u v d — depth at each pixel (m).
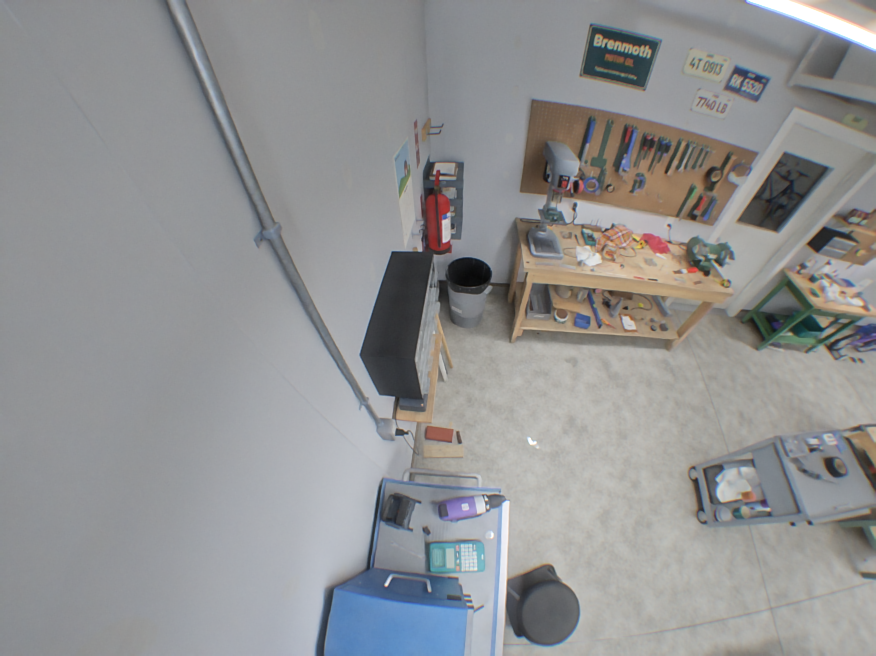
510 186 1.949
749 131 1.215
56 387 0.117
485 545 0.863
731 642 0.992
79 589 0.109
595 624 1.210
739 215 1.781
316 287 0.525
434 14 1.086
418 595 0.550
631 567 1.390
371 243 0.823
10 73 0.070
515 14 1.050
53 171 0.102
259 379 0.367
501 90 1.409
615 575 1.376
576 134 1.539
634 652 1.073
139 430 0.180
